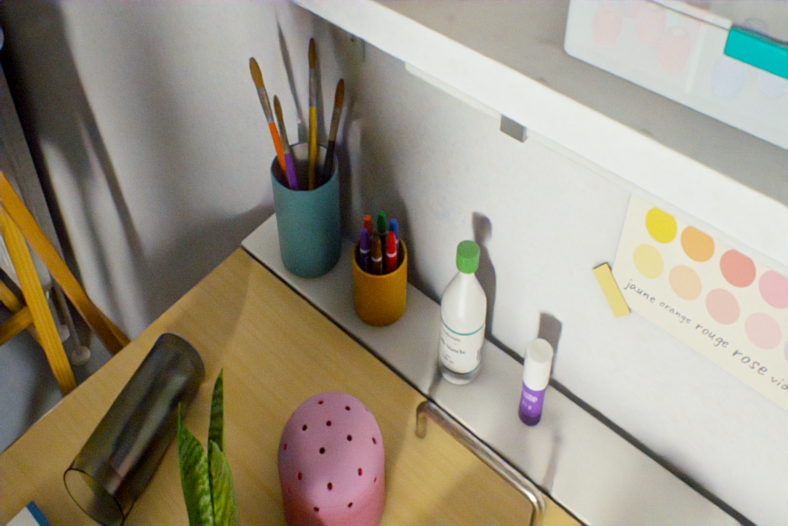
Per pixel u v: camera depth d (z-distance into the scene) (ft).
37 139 5.259
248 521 2.223
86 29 3.941
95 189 4.892
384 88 2.538
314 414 2.085
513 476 2.156
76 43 4.105
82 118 4.515
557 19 1.290
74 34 4.072
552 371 2.574
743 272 1.895
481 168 2.386
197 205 3.940
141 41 3.581
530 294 2.483
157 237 4.515
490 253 2.531
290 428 2.093
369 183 2.827
